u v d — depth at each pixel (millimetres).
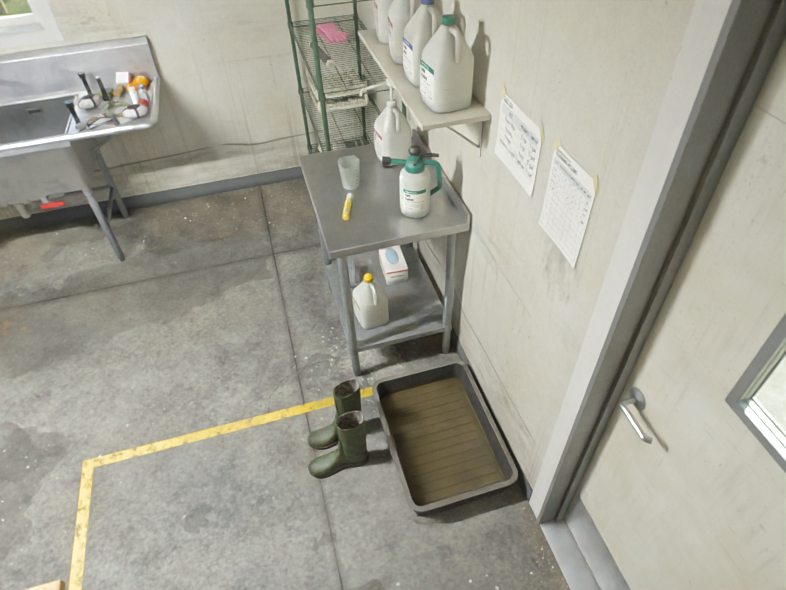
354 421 2333
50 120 3260
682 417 1380
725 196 1093
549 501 2120
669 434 1449
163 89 3420
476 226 2233
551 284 1699
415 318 2792
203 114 3602
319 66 2504
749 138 1008
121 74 3190
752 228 1047
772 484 1137
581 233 1458
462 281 2582
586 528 2085
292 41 3376
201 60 3371
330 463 2421
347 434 2254
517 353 2105
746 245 1070
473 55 1882
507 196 1872
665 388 1422
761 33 890
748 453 1185
